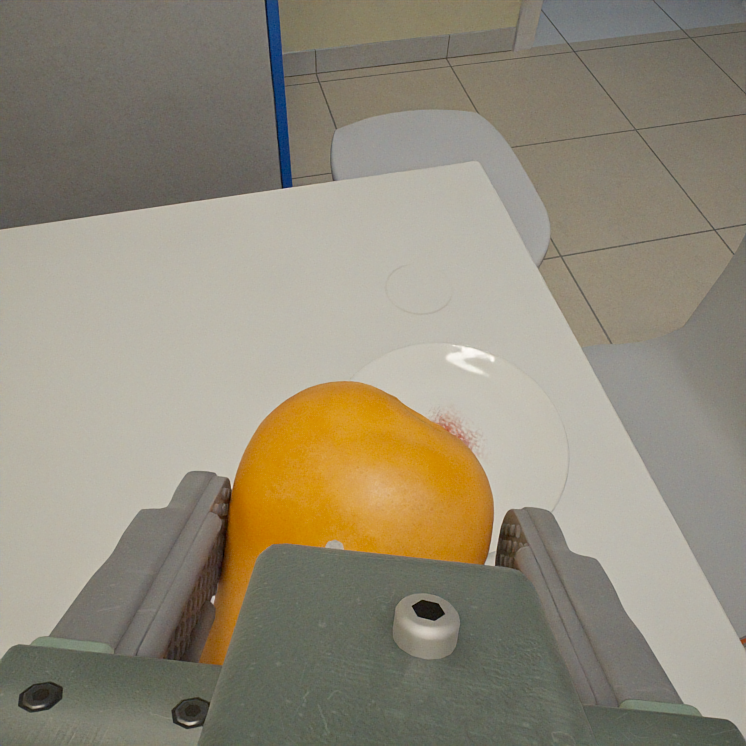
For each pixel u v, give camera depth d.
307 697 0.053
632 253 1.747
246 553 0.155
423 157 1.265
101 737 0.074
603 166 1.952
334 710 0.052
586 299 1.650
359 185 0.764
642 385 0.953
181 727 0.076
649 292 1.668
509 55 2.288
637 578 0.508
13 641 0.471
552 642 0.064
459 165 0.789
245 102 0.864
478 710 0.054
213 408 0.586
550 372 0.618
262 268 0.685
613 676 0.107
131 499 0.535
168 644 0.109
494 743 0.051
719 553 0.812
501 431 0.573
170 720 0.077
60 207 0.920
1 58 0.749
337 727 0.051
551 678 0.059
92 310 0.647
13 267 0.677
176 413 0.583
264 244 0.705
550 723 0.053
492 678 0.058
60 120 0.822
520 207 1.195
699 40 2.377
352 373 0.612
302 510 0.146
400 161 1.257
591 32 2.391
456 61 2.258
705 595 0.502
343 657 0.058
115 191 0.921
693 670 0.471
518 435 0.569
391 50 2.193
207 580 0.150
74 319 0.640
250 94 0.857
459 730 0.052
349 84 2.164
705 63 2.290
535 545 0.147
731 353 0.887
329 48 2.137
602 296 1.657
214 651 0.162
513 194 1.215
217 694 0.054
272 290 0.668
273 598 0.065
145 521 0.137
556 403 0.598
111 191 0.920
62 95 0.798
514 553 0.157
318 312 0.653
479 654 0.061
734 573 0.797
